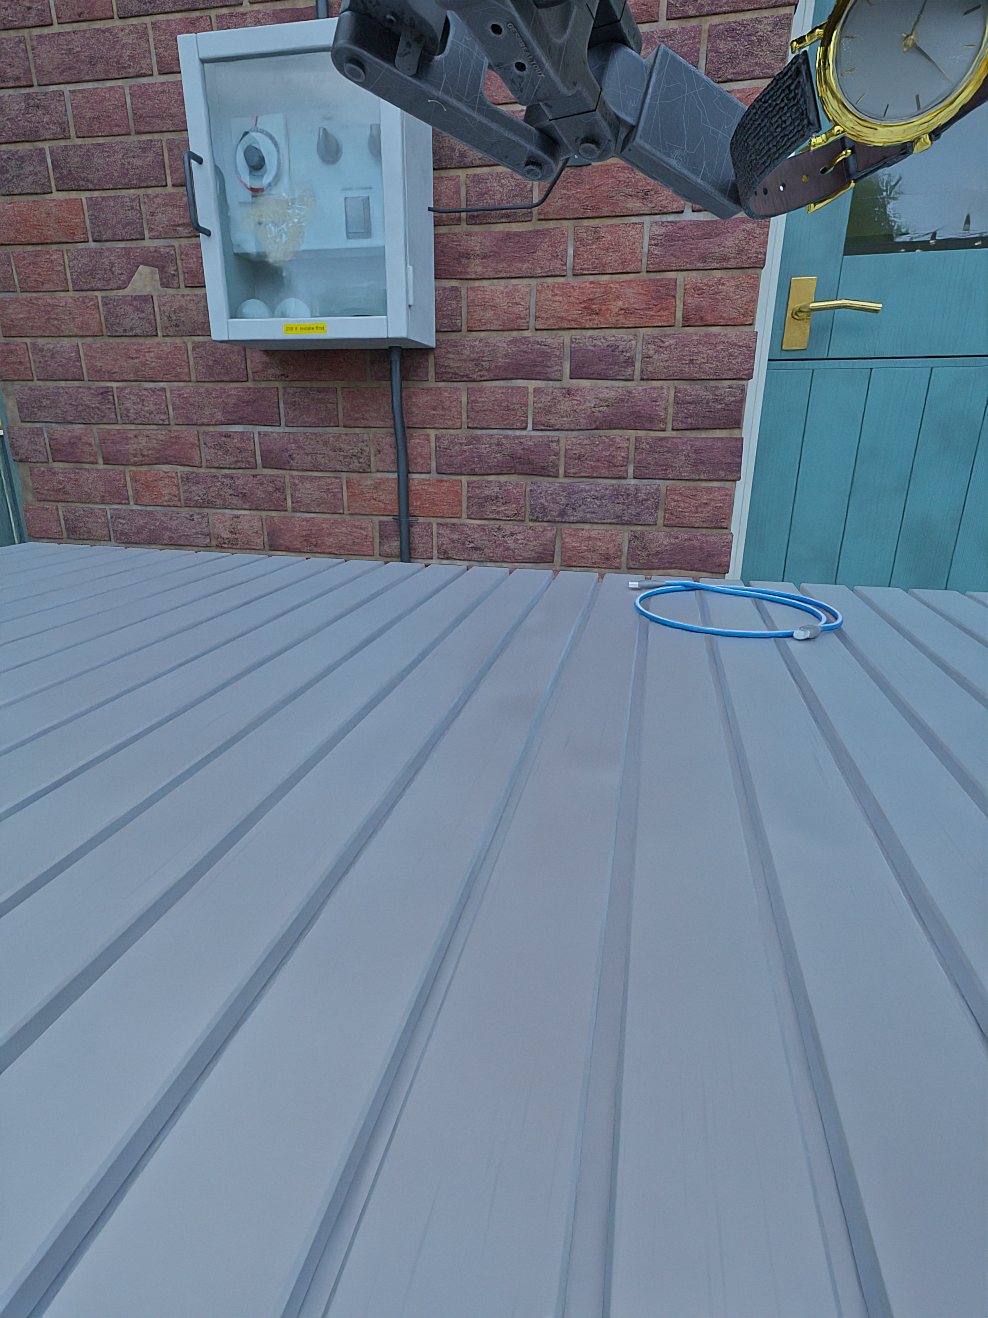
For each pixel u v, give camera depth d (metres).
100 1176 0.173
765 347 1.235
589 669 0.525
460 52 0.169
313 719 0.432
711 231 1.034
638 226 1.052
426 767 0.373
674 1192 0.169
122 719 0.430
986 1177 0.174
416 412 1.207
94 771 0.367
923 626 0.645
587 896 0.272
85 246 1.256
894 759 0.387
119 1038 0.209
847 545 1.348
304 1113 0.187
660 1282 0.152
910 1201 0.168
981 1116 0.189
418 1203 0.166
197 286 1.231
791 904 0.269
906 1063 0.204
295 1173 0.172
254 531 1.345
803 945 0.248
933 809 0.337
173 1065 0.201
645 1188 0.170
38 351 1.334
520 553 1.241
